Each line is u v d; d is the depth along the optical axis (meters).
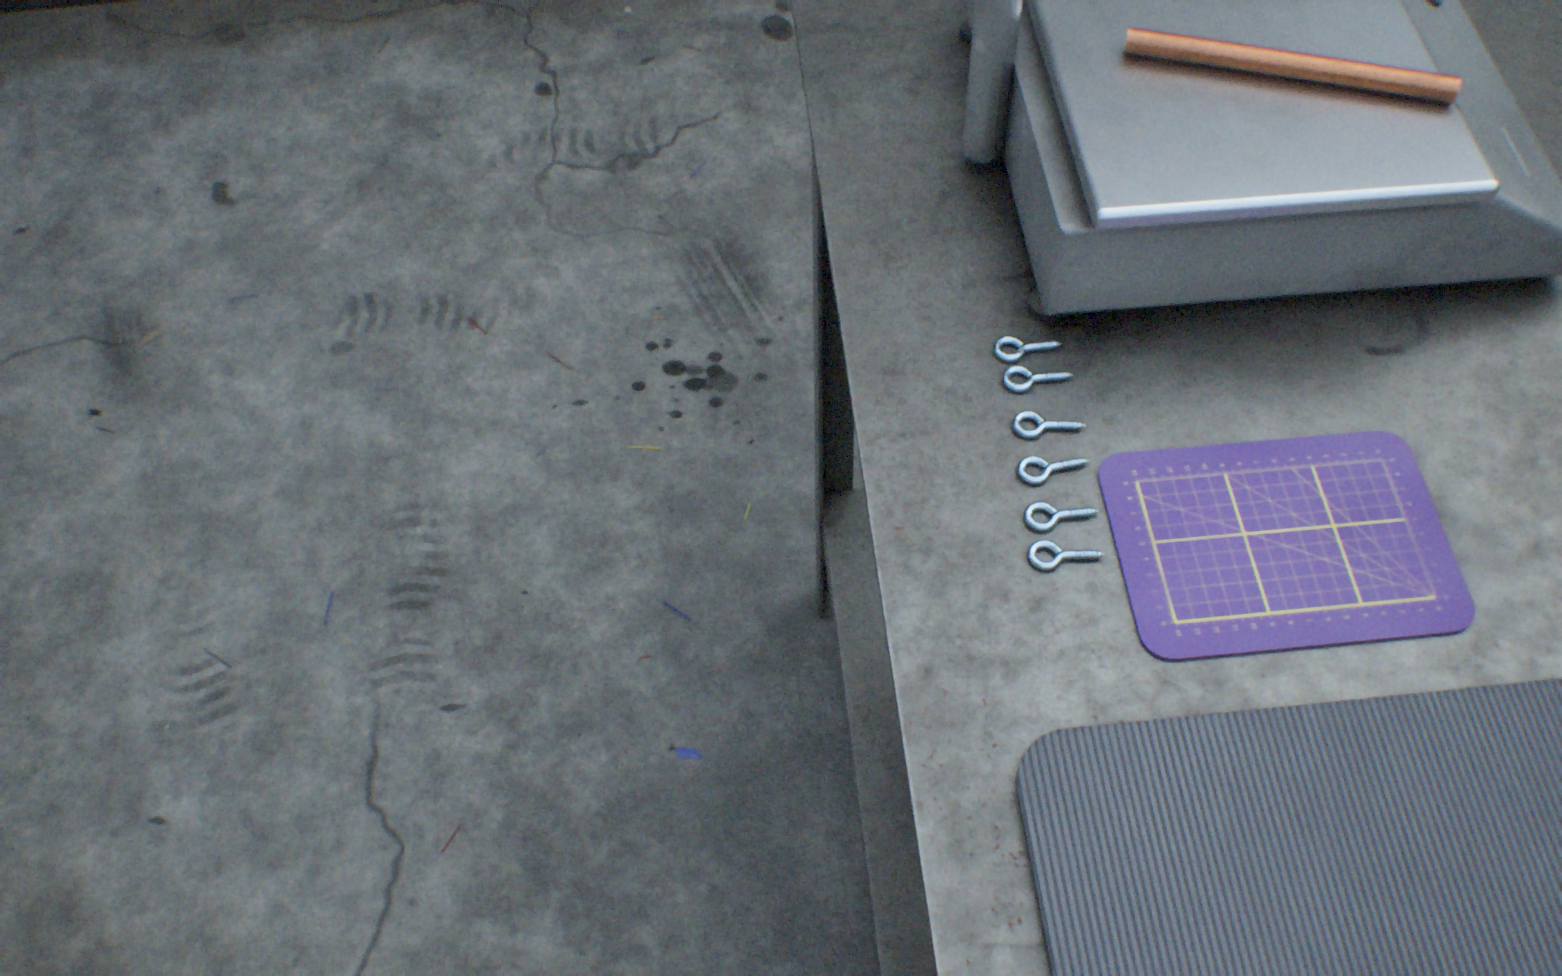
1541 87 1.037
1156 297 0.896
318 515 1.845
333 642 1.743
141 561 1.810
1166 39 0.883
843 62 1.058
